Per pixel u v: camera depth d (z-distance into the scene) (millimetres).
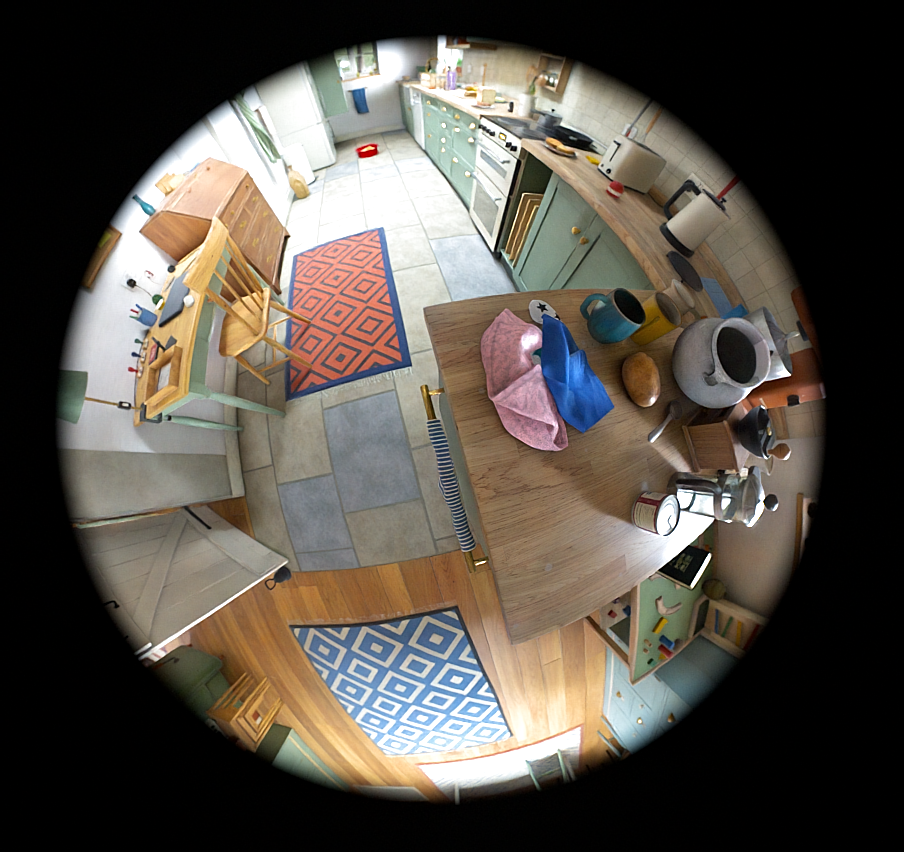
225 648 889
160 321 527
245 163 782
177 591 423
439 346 332
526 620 264
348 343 1300
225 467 1042
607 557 279
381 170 1718
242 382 1268
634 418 317
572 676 921
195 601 446
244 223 835
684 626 501
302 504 1148
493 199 935
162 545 547
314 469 1184
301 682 890
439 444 416
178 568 523
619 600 858
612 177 452
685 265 383
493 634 1022
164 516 728
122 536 400
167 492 600
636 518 277
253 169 897
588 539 286
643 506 268
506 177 790
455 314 342
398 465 1194
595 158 505
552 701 873
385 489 1173
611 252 529
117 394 406
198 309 563
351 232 1491
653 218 445
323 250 1451
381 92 1342
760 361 156
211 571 646
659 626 506
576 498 297
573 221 613
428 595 1073
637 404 302
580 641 987
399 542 1126
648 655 488
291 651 950
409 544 1125
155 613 276
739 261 298
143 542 478
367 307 1343
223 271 716
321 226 1523
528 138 537
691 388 272
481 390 321
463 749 761
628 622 923
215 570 668
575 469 304
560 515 293
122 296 376
